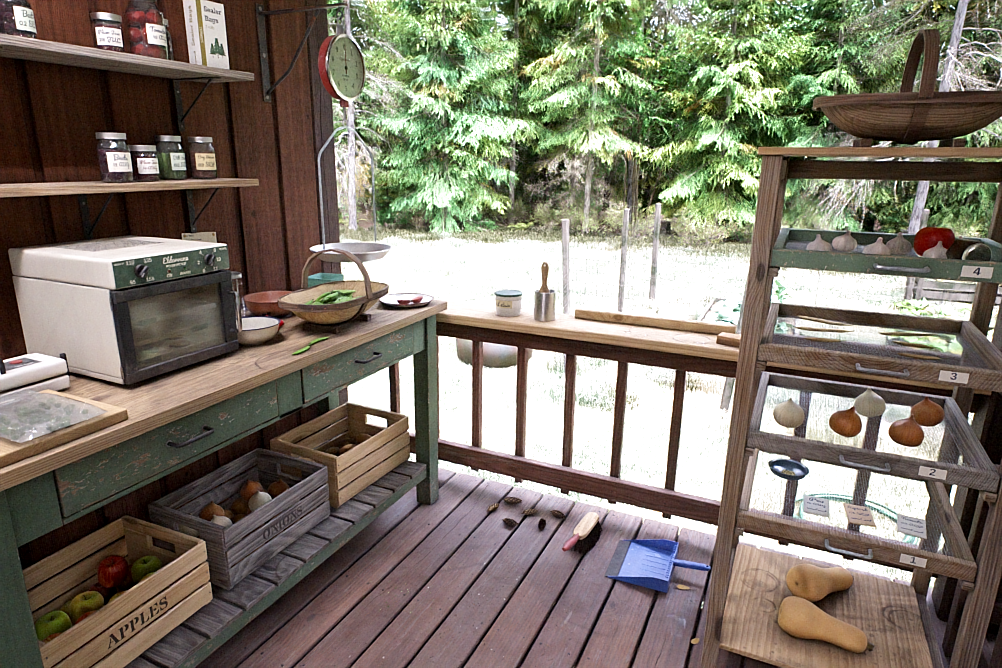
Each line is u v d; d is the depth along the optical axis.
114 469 1.366
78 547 1.729
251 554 1.895
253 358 1.785
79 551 1.734
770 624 1.775
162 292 1.575
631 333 2.313
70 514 1.292
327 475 2.169
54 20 1.700
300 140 2.571
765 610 1.830
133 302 1.565
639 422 5.759
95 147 1.840
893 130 1.434
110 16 1.674
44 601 1.661
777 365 2.069
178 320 1.829
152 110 1.983
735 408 1.530
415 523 2.548
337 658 1.859
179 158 1.960
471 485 2.847
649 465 4.909
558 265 14.368
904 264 1.313
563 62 19.260
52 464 1.212
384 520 2.565
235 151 2.289
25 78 1.662
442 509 2.651
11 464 1.164
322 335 2.021
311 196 2.669
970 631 1.425
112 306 1.473
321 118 2.662
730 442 1.556
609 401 6.062
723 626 1.766
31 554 1.823
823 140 17.548
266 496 2.110
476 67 18.762
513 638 1.943
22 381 1.432
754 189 19.490
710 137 17.422
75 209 1.811
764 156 1.372
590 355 2.446
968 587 1.407
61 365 1.504
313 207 2.688
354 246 2.512
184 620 1.721
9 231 1.667
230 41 2.209
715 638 1.702
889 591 1.917
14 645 1.219
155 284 1.557
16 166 1.663
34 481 1.224
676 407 2.389
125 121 1.910
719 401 6.263
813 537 1.529
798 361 1.447
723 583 1.654
